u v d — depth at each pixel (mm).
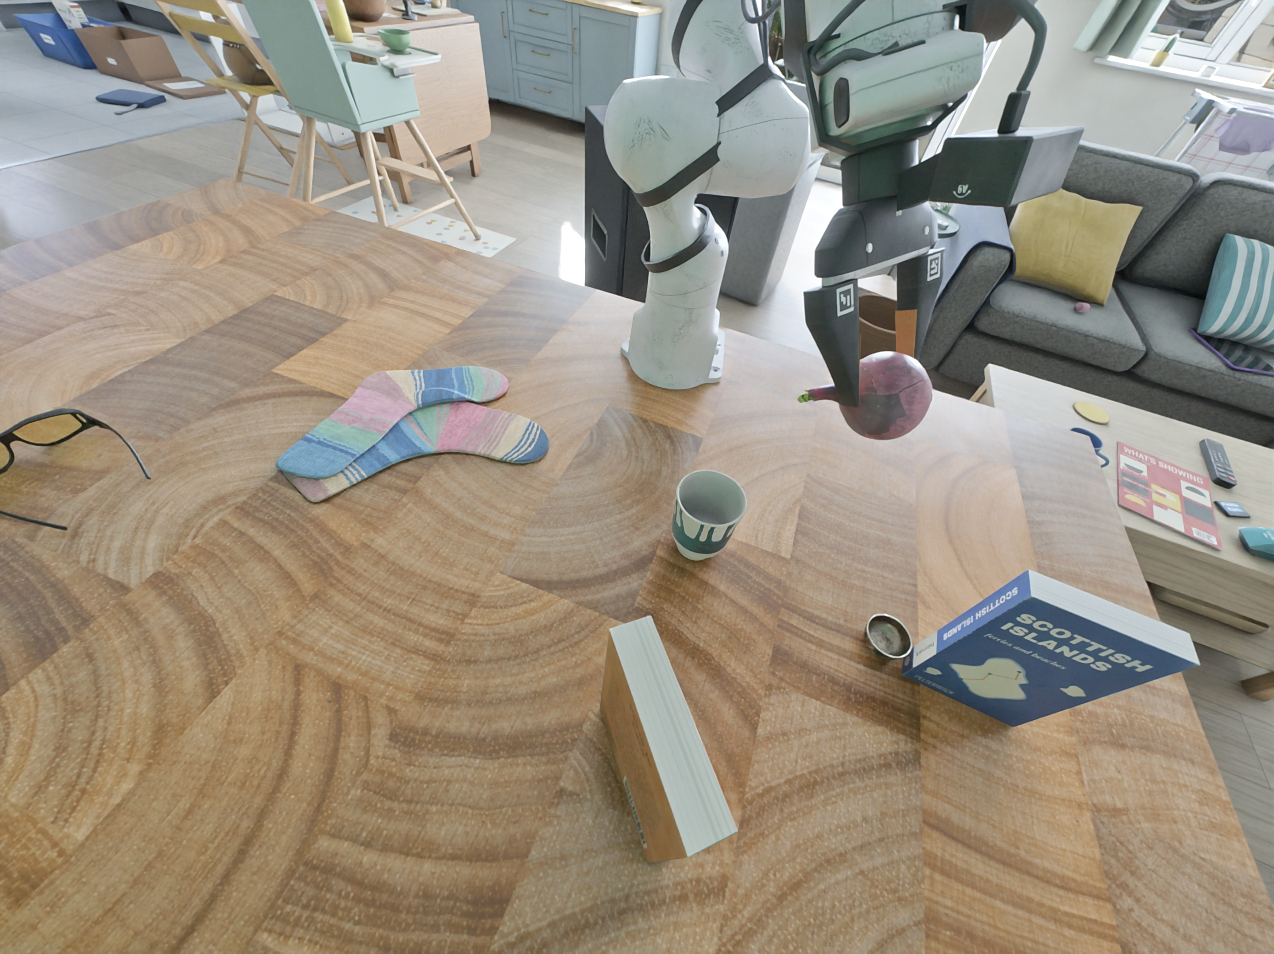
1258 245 1744
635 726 300
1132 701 532
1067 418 1354
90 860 358
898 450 758
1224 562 1077
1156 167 1778
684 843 245
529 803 410
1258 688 1313
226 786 395
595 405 746
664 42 3502
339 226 1018
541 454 660
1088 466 786
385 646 480
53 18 3595
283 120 3268
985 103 3091
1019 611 387
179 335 741
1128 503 1148
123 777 391
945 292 1851
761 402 797
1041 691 441
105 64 3442
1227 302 1715
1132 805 464
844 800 438
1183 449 1321
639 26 3178
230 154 2870
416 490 605
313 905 356
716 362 839
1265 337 1694
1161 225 1879
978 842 429
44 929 334
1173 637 361
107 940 334
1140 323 1834
